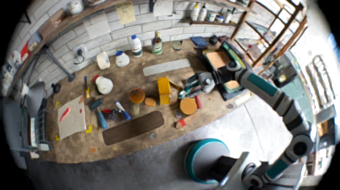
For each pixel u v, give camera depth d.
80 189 0.693
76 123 0.447
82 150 0.390
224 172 0.698
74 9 0.202
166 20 0.618
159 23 0.621
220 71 0.388
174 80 0.628
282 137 1.323
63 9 0.188
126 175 0.995
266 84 0.251
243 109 1.533
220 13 0.654
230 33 0.930
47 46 0.254
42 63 0.324
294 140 0.133
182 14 0.603
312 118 0.730
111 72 0.616
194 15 0.567
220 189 0.370
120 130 0.475
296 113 0.142
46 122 0.456
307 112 0.909
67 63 0.508
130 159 1.100
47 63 0.365
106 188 0.842
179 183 1.017
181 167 1.118
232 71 0.359
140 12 0.495
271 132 1.373
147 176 1.028
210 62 0.614
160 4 0.484
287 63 1.373
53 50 0.342
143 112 0.530
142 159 1.121
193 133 1.321
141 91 0.541
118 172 0.995
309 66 0.847
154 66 0.658
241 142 1.292
